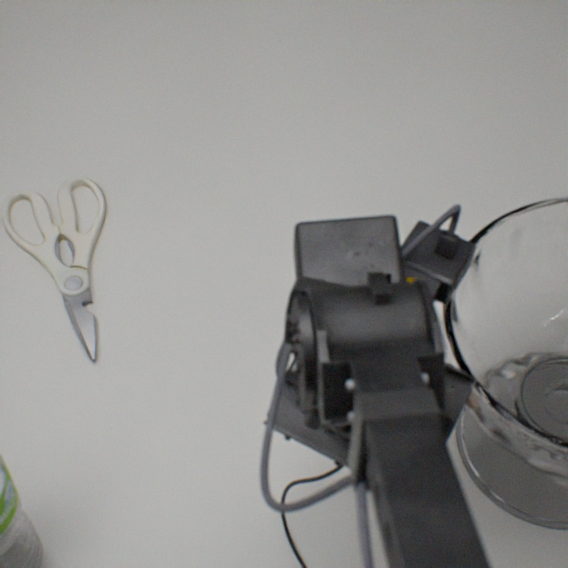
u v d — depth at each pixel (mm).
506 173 1132
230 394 992
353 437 525
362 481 521
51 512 932
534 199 1113
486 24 1252
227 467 952
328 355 556
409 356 551
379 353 555
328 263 660
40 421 978
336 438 723
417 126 1169
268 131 1166
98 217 1090
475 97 1191
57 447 964
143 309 1043
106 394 993
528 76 1207
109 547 915
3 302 1048
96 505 935
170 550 913
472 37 1241
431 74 1210
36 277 1064
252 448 962
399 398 516
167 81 1206
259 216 1103
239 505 933
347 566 904
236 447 963
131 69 1216
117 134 1164
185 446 964
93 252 1080
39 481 947
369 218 670
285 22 1256
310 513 929
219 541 916
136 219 1102
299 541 916
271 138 1161
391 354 553
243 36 1244
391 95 1194
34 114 1180
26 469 953
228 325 1032
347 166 1139
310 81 1206
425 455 479
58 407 986
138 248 1082
